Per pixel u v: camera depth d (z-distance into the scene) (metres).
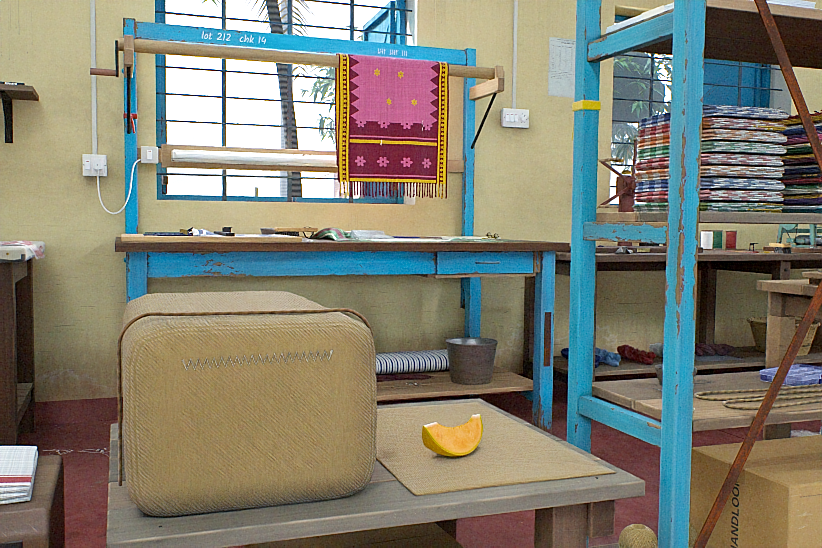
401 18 4.070
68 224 3.456
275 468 1.286
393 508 1.303
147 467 1.223
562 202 4.252
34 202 3.407
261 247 2.841
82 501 2.537
